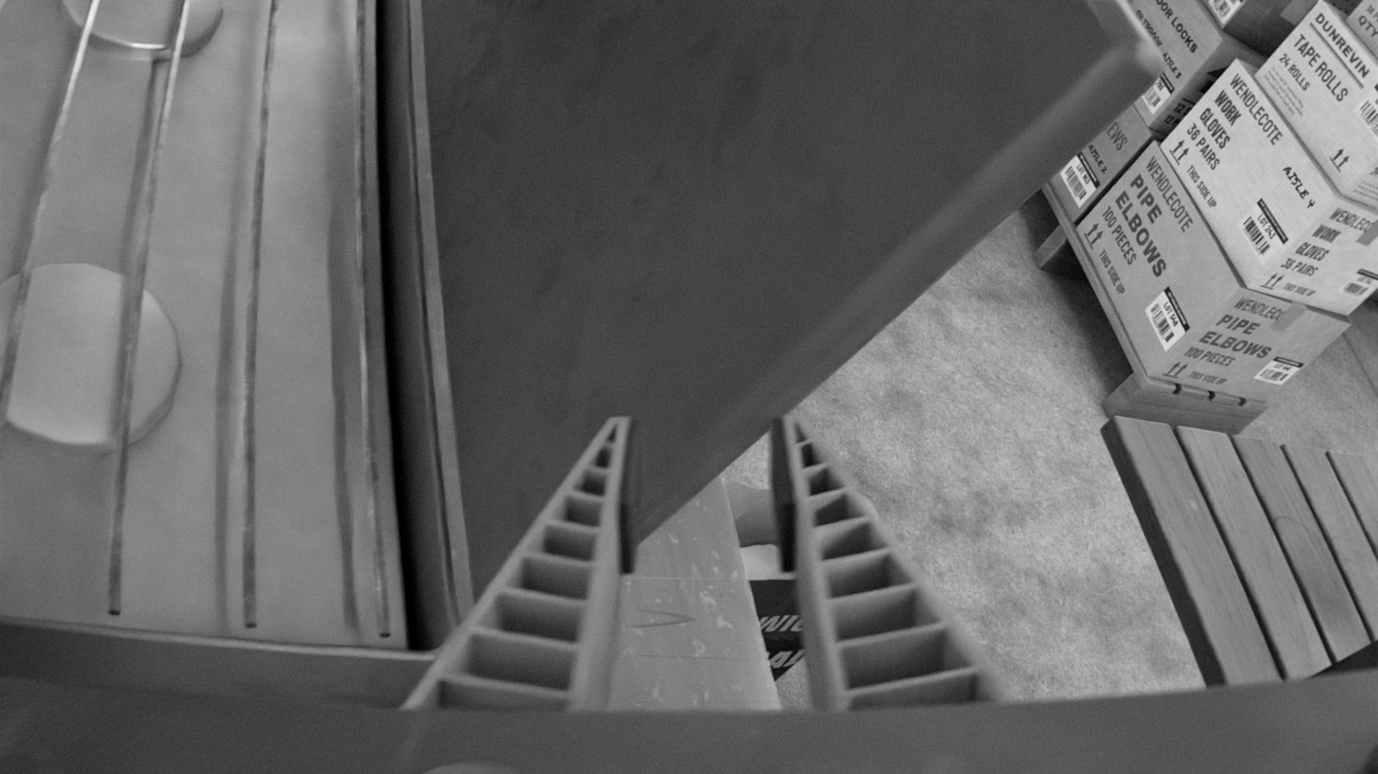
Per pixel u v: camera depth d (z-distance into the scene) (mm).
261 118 492
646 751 82
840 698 120
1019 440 2067
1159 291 2175
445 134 502
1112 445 810
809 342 289
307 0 589
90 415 382
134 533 376
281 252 481
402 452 462
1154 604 1968
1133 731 83
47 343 388
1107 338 2426
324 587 401
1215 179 2090
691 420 317
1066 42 243
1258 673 715
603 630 144
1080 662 1795
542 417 379
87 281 412
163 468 397
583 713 87
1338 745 79
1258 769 77
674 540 548
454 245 465
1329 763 77
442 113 511
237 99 522
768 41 329
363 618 401
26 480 366
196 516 392
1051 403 2183
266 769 79
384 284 523
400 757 81
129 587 364
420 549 426
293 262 481
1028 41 252
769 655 1274
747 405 303
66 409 377
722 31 349
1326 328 2174
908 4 286
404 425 463
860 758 81
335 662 366
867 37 296
